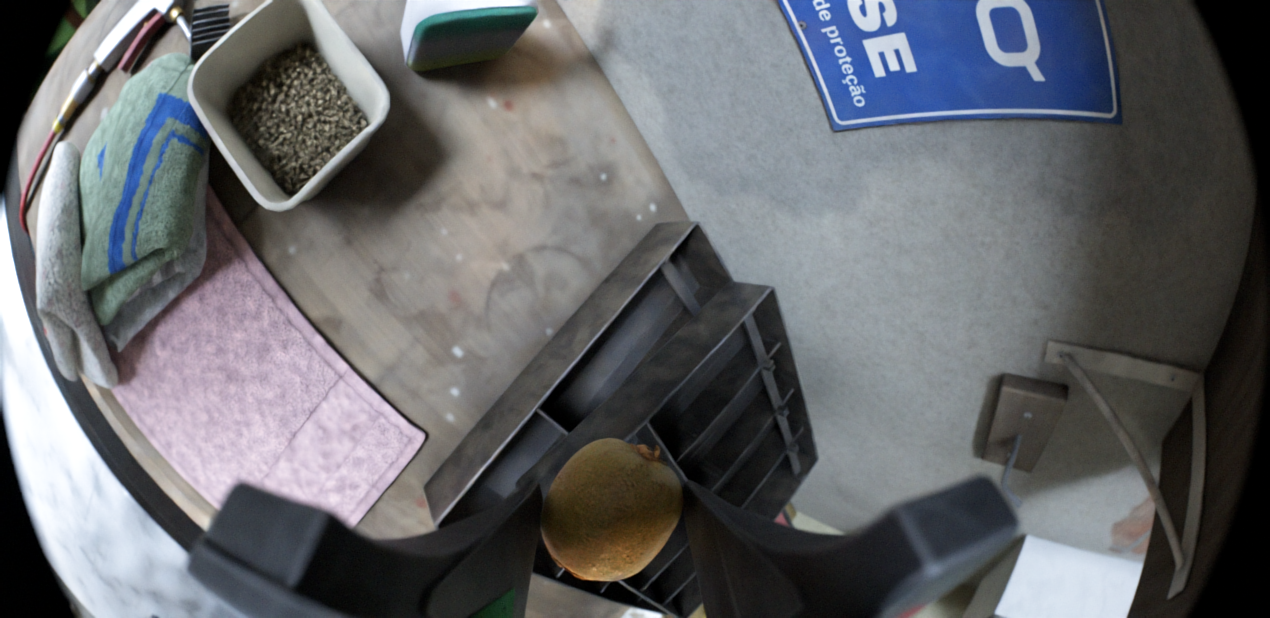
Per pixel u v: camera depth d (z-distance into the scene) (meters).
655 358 0.327
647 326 0.396
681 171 0.374
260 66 0.152
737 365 0.378
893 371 0.353
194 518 0.545
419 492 0.279
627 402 0.296
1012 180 0.154
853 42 0.174
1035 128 0.123
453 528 0.077
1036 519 0.279
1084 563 0.194
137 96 0.068
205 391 0.164
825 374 0.447
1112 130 0.078
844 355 0.396
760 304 0.365
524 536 0.106
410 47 0.198
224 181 0.163
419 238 0.263
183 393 0.150
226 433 0.174
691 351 0.313
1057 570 0.227
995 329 0.226
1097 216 0.112
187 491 0.145
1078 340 0.161
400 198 0.250
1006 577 0.303
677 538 0.349
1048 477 0.239
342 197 0.224
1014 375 0.228
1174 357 0.075
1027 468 0.243
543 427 0.341
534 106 0.299
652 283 0.393
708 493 0.115
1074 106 0.092
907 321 0.298
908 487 0.479
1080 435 0.185
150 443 0.124
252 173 0.147
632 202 0.370
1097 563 0.173
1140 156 0.067
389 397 0.261
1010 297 0.200
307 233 0.212
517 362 0.323
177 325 0.146
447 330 0.285
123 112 0.062
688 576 0.357
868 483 0.566
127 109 0.064
